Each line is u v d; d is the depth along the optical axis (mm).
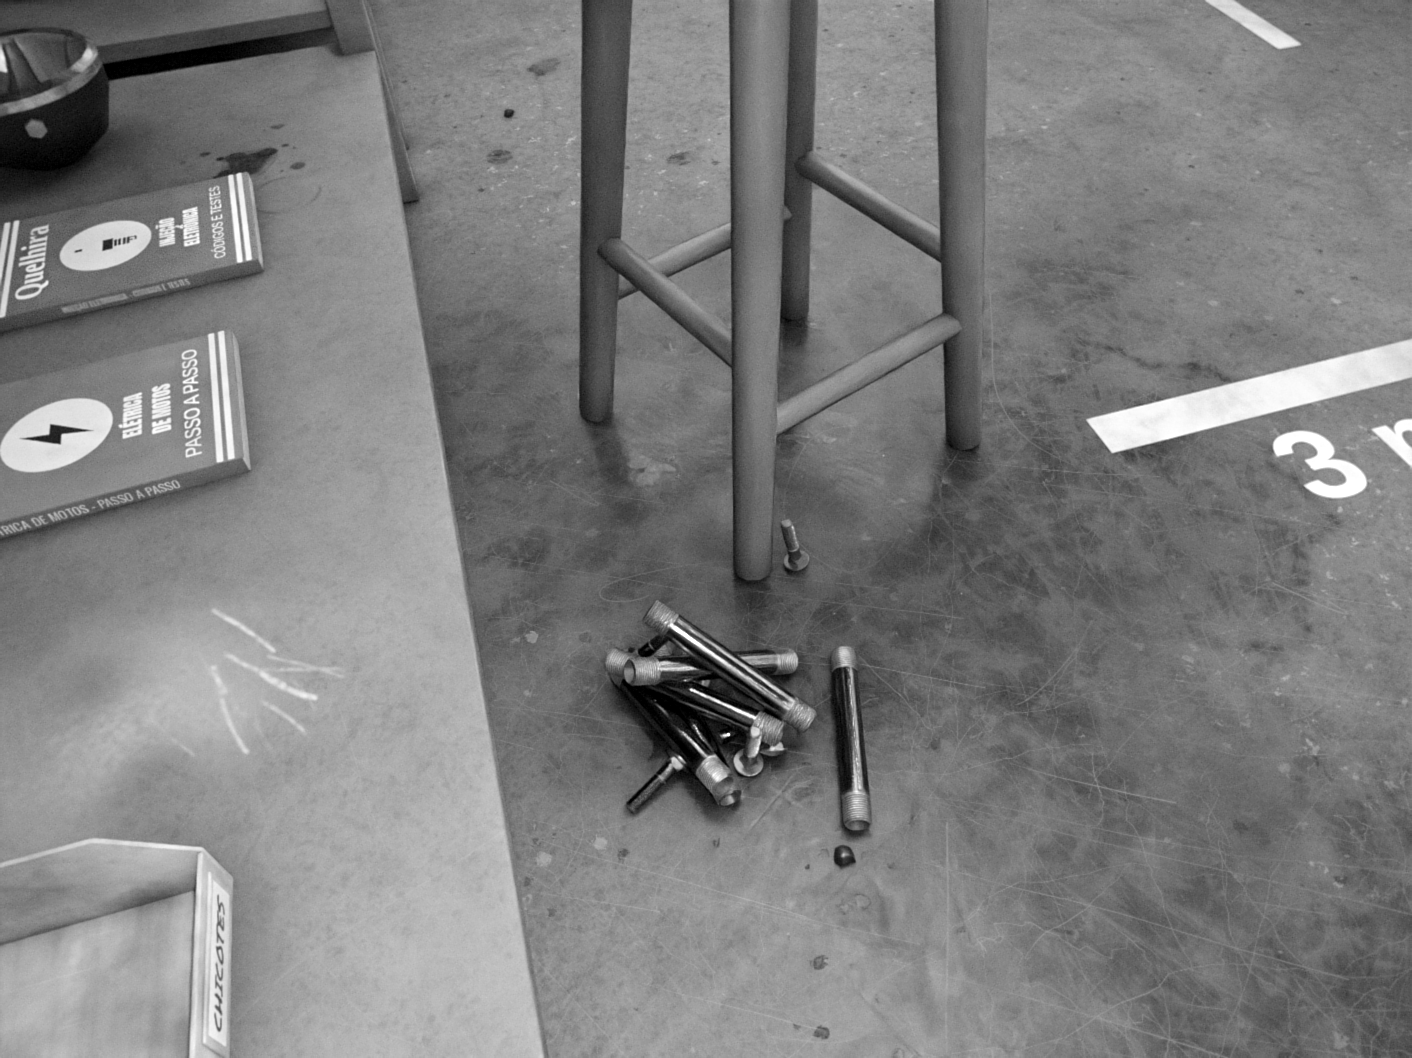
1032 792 772
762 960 700
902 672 846
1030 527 942
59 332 869
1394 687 818
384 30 1710
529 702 842
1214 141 1370
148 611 667
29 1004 506
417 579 676
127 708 619
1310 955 687
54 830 569
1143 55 1539
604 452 1030
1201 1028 661
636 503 983
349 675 628
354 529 707
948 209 819
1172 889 720
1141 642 855
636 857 751
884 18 1660
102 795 582
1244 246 1213
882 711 823
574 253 1261
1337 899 711
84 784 587
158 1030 495
